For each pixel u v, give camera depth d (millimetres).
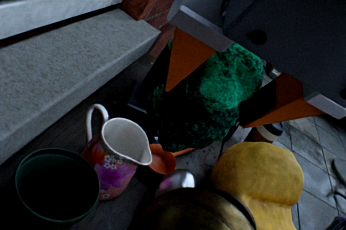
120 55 473
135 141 423
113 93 571
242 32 106
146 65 734
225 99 158
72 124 446
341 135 3761
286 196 463
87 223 332
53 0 368
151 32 613
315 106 149
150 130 506
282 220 453
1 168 314
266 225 423
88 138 407
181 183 402
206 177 537
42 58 351
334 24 101
